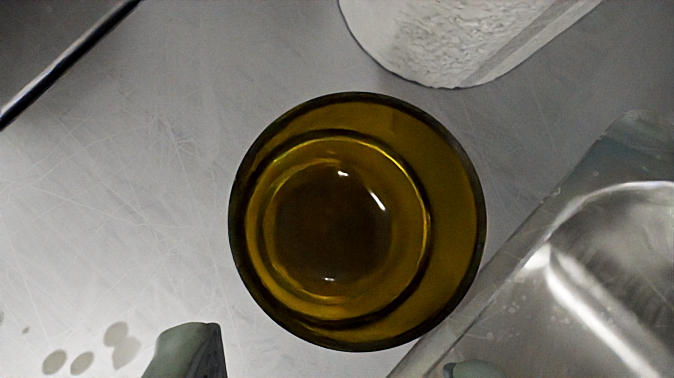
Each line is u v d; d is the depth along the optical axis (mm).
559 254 413
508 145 273
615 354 421
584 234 383
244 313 254
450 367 134
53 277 247
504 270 265
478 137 272
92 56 257
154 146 256
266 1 267
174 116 258
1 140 250
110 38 258
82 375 245
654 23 286
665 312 389
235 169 259
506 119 274
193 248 254
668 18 287
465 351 412
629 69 283
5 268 246
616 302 413
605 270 399
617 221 344
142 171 255
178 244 254
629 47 284
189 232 254
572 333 421
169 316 250
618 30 284
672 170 278
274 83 264
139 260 251
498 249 268
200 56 262
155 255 252
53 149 252
